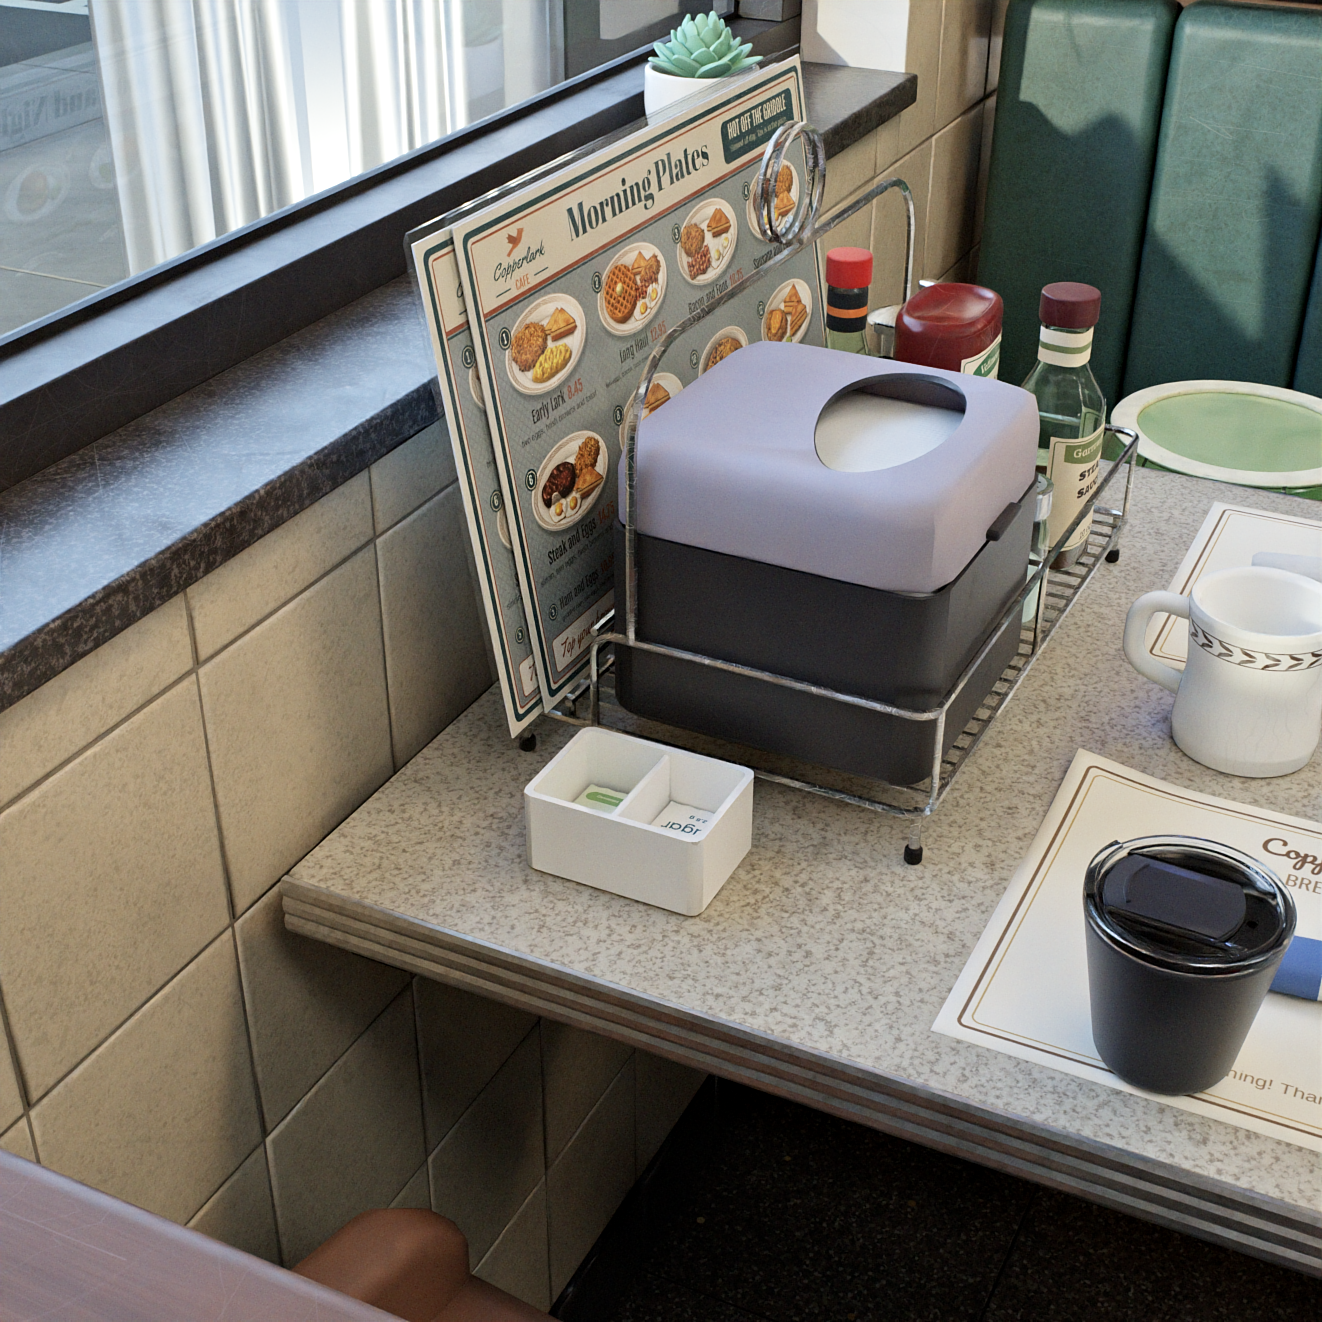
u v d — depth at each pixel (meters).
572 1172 1.508
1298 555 1.233
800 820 1.011
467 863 0.978
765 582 0.940
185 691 0.896
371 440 0.964
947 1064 0.848
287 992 1.045
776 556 0.930
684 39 1.327
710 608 0.963
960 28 1.737
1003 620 1.009
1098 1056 0.852
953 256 1.884
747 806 0.964
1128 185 1.726
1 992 0.828
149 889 0.907
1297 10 1.633
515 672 0.995
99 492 0.884
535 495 0.991
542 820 0.950
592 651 1.005
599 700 1.022
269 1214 1.083
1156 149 1.725
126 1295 0.358
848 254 1.119
